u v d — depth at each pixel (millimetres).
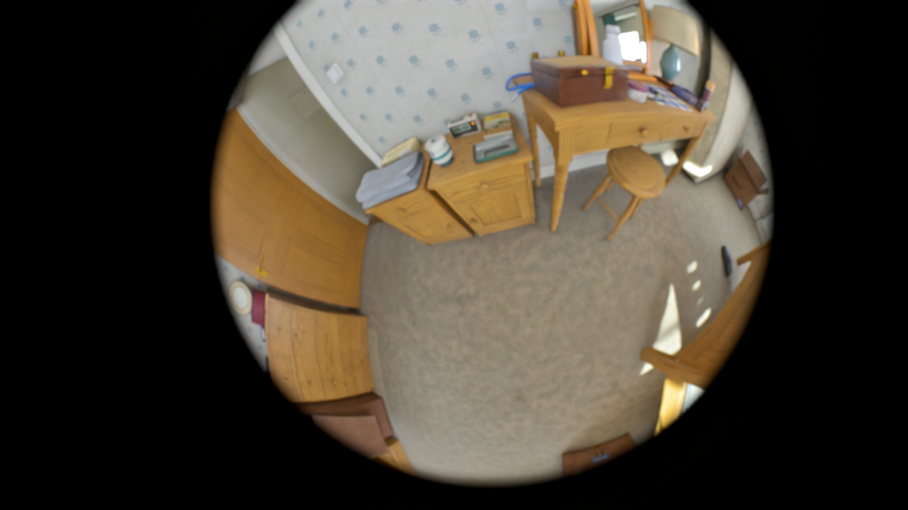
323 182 1078
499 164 511
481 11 287
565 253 826
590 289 676
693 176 598
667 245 588
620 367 354
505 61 484
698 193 582
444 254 1042
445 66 474
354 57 301
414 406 413
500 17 314
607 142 371
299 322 300
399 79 471
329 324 524
